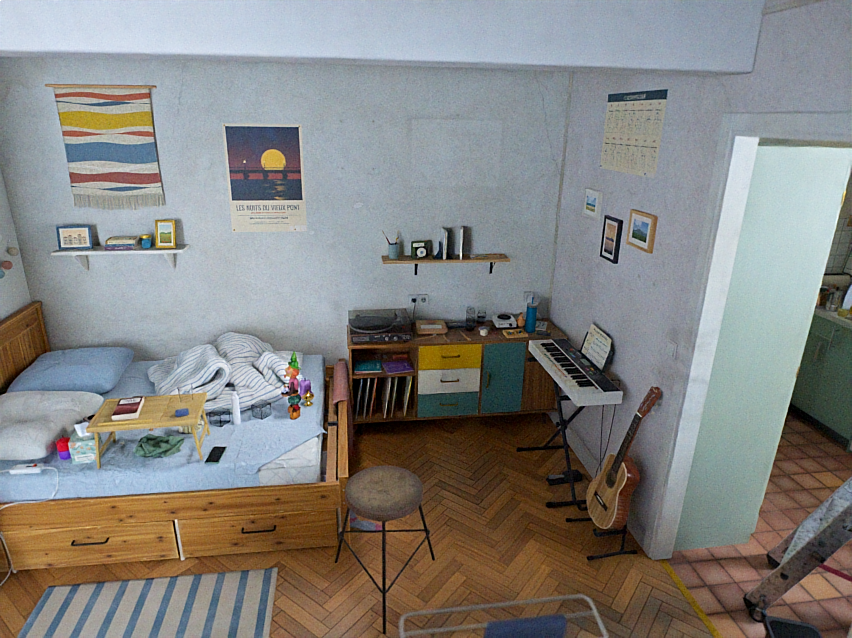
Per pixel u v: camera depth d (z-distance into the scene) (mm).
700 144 2429
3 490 2611
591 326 3455
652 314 2862
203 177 3632
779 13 1959
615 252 3183
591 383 3106
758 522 3212
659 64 2040
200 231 3744
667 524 2850
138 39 1785
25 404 2992
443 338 3864
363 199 3824
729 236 2349
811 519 2693
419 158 3783
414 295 4071
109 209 3617
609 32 1979
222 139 3571
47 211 3567
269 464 2783
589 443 3666
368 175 3774
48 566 2750
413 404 4033
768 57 2020
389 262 3814
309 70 3507
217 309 3939
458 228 3985
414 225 3933
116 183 3549
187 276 3832
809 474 3664
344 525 2756
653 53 2024
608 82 3243
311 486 2800
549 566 2875
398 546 2995
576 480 3555
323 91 3559
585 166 3592
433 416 3979
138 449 2803
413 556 2928
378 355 4132
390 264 4004
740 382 2674
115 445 2889
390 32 1882
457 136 3769
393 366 3942
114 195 3572
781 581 2478
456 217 3956
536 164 3908
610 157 3246
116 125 3438
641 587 2749
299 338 4097
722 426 2749
